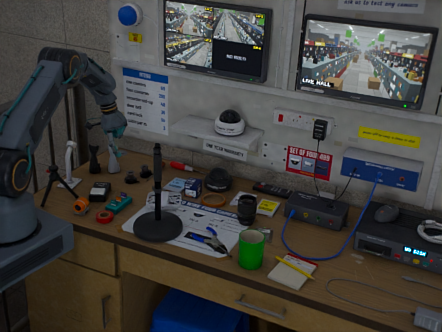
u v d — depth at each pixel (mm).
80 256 1916
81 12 2261
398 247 1722
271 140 2090
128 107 2319
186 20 1974
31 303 2126
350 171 1903
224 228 1869
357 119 1917
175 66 2065
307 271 1665
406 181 1833
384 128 1889
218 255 1730
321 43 1799
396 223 1813
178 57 2045
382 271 1697
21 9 2385
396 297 1592
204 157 2274
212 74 2091
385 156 1898
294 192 2000
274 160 2117
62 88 1623
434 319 1461
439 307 1561
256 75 1938
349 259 1743
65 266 1966
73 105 2467
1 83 2599
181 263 1723
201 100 2155
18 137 1428
